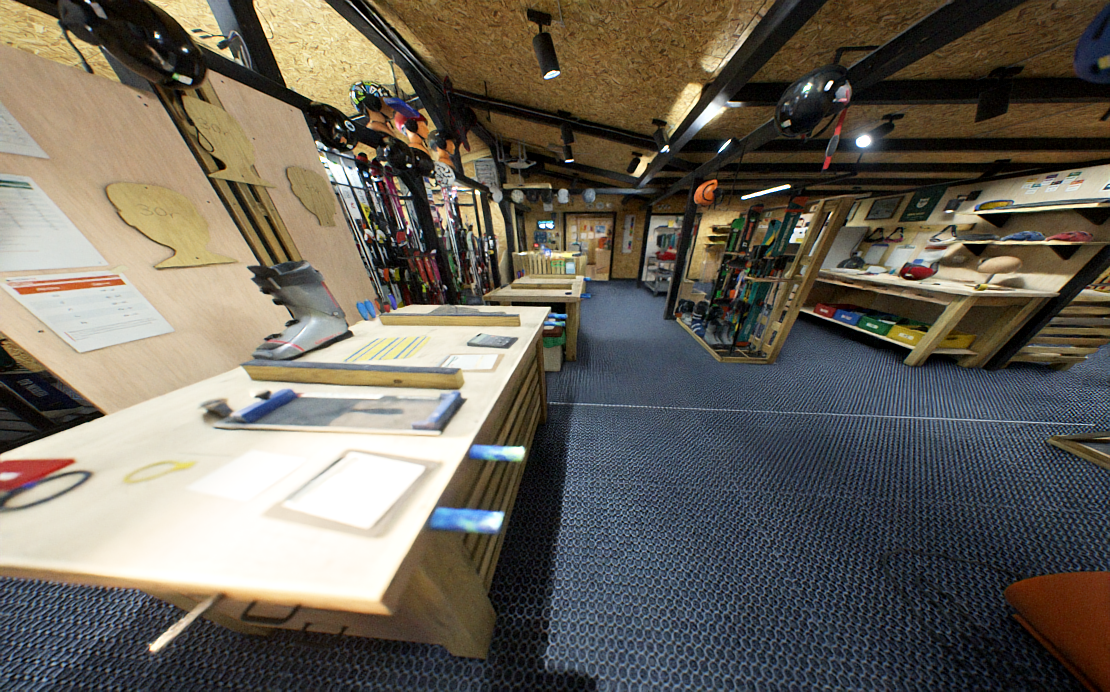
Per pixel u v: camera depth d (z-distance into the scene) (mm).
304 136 1380
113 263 843
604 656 746
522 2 1438
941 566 946
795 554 986
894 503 1176
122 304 860
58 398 1467
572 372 2322
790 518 1113
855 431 1610
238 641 773
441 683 700
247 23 1159
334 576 305
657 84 1881
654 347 2850
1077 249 1932
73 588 890
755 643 769
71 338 777
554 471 1333
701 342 2906
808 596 867
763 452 1455
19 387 1365
